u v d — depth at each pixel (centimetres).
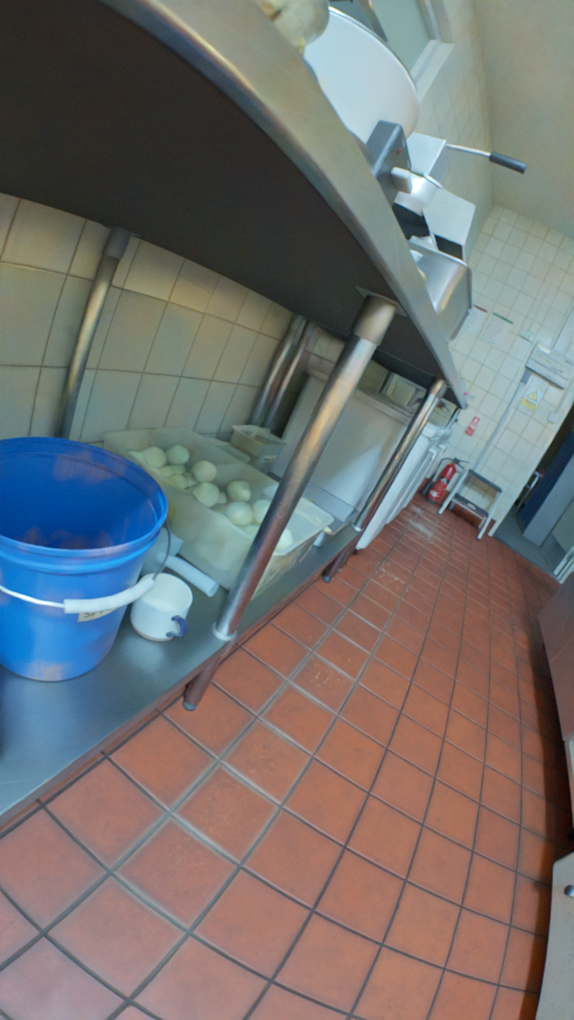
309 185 18.5
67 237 55.6
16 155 20.5
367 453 154.3
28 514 53.3
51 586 35.9
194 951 37.5
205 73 8.7
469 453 338.3
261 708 89.2
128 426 103.5
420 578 193.7
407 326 55.4
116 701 48.7
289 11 8.6
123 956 32.7
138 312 82.5
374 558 190.7
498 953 44.7
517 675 149.6
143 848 50.6
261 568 62.2
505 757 102.6
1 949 24.5
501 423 315.7
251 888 51.0
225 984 33.7
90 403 87.4
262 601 82.8
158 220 43.0
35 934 29.5
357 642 127.4
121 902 40.7
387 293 39.9
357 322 45.7
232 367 127.8
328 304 71.9
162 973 32.4
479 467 337.2
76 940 31.9
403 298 39.2
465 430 334.6
